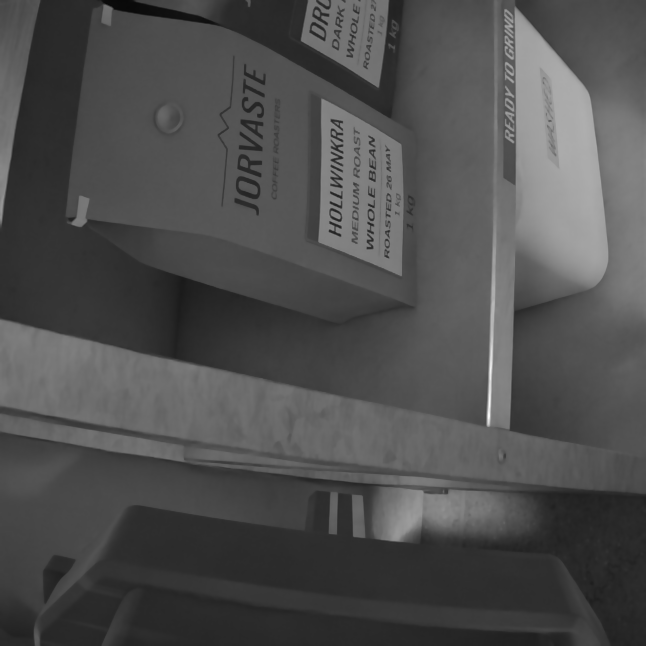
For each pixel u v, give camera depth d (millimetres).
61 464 855
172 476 961
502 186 677
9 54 369
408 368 704
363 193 663
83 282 890
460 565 157
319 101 641
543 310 1052
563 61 995
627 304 964
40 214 853
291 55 672
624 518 1043
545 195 861
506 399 662
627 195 983
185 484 974
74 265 882
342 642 134
